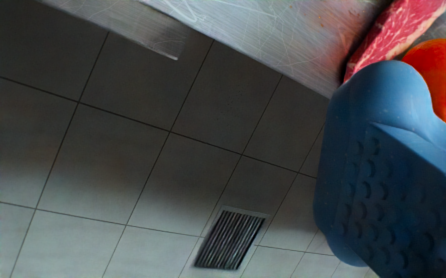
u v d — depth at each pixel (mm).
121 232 1555
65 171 1353
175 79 1417
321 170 105
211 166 1638
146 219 1587
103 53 1264
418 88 93
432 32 420
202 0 287
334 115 99
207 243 1791
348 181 100
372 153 92
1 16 1083
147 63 1347
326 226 107
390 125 92
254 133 1677
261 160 1752
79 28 1200
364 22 368
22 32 1126
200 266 1825
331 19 348
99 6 308
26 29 1129
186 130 1518
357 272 2513
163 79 1396
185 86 1446
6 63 1137
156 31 338
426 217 82
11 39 1119
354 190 99
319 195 107
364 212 97
